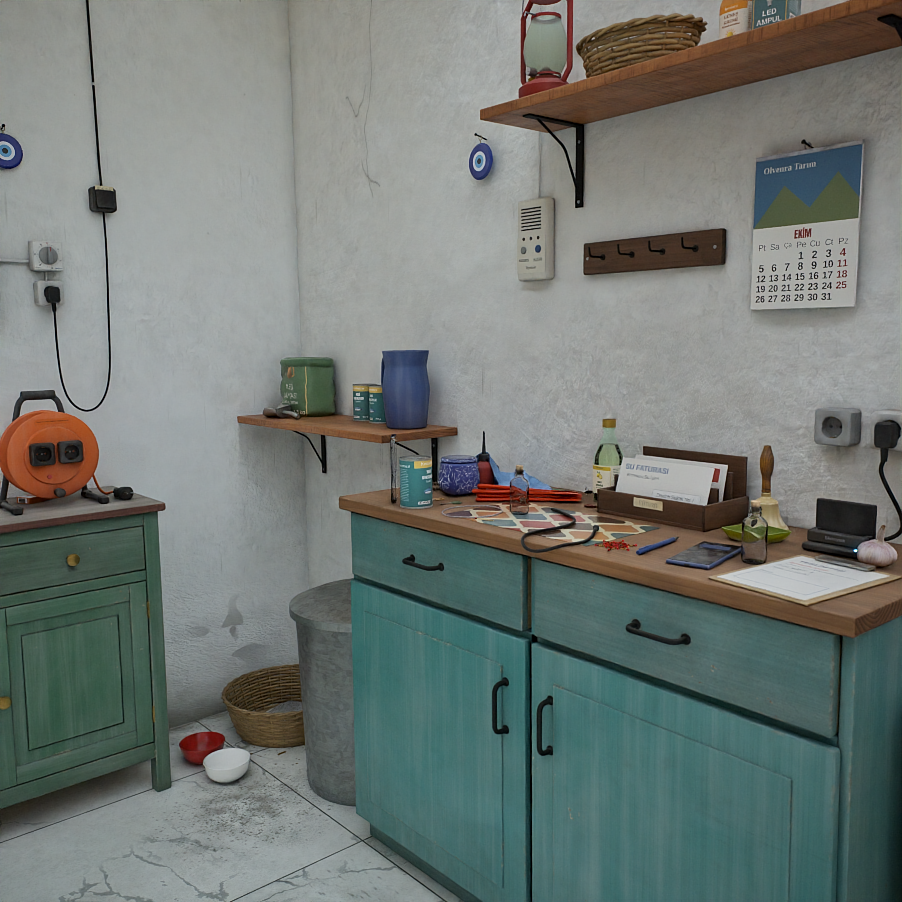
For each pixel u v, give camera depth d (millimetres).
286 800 2422
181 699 2887
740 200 1768
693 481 1760
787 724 1314
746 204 1759
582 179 2052
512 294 2265
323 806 2389
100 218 2590
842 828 1266
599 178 2024
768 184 1695
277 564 3072
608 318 2040
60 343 2549
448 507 1961
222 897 2016
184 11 2696
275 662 3104
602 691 1553
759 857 1345
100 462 2652
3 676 2188
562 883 1668
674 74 1653
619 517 1836
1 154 2396
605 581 1526
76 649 2296
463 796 1867
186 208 2751
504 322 2296
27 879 2100
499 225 2277
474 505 1966
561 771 1642
